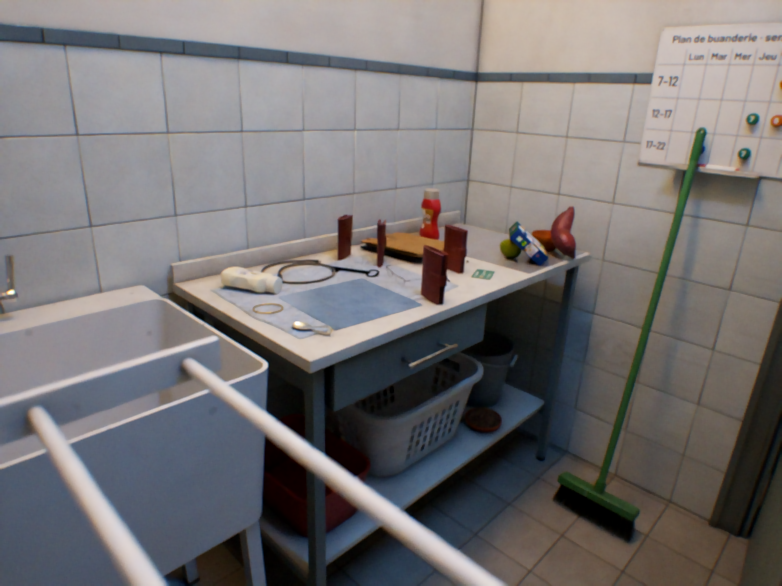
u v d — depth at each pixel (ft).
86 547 2.526
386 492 4.969
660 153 5.356
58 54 3.465
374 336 3.574
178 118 4.160
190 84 4.155
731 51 4.730
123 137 3.905
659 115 5.282
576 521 5.797
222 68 4.307
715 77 4.866
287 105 4.839
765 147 4.716
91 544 2.541
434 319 4.024
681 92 5.095
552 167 6.249
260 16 4.421
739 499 5.533
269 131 4.786
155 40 3.866
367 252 5.532
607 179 5.825
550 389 6.440
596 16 5.517
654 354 5.888
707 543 5.536
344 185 5.596
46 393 1.162
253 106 4.598
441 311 4.064
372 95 5.537
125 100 3.845
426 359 3.910
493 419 5.969
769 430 5.187
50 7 3.365
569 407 6.815
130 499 2.622
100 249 4.003
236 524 3.234
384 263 5.164
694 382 5.646
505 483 6.356
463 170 7.013
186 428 2.732
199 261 4.508
